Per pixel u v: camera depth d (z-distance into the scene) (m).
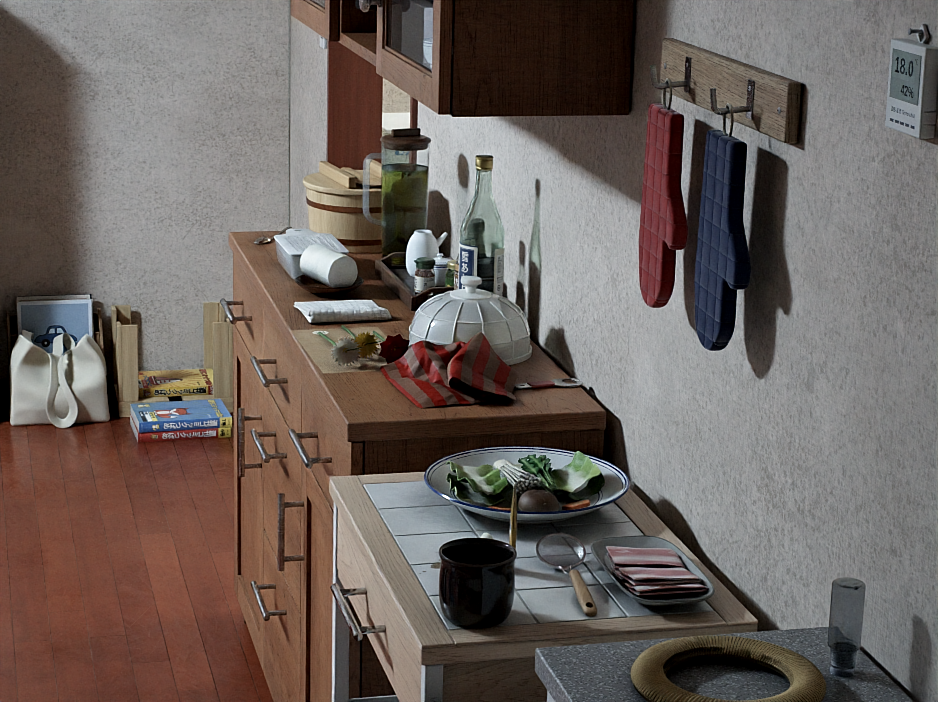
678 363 2.766
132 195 5.941
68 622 4.376
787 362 2.395
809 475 2.344
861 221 2.182
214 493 5.210
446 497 2.695
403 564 2.557
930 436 2.043
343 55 5.263
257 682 4.106
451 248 4.046
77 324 5.884
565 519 2.732
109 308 6.012
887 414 2.137
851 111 2.196
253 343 3.936
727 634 2.215
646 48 2.847
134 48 5.833
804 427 2.353
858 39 2.173
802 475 2.364
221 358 5.847
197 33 5.865
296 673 3.548
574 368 3.247
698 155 2.661
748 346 2.514
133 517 5.021
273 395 3.697
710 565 2.673
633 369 2.956
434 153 4.162
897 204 2.096
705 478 2.680
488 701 2.381
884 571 2.158
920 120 2.002
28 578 4.613
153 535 4.903
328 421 3.129
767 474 2.469
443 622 2.384
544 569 2.553
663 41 2.717
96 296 5.993
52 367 5.702
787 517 2.412
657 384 2.854
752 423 2.510
